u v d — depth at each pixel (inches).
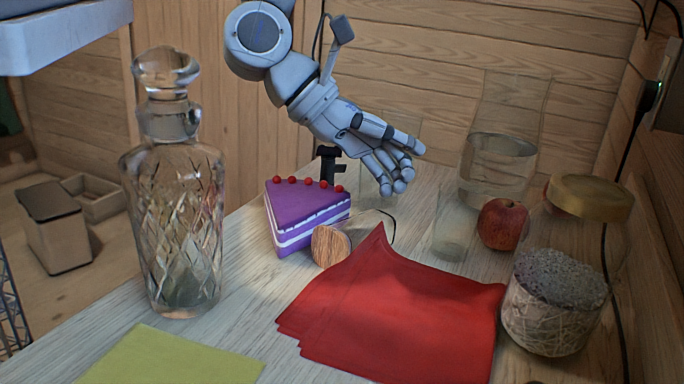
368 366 16.41
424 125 60.72
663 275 18.37
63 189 75.86
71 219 70.18
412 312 19.23
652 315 17.91
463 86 56.55
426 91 58.83
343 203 24.64
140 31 75.54
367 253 21.58
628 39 46.88
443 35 55.20
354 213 27.02
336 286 20.42
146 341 16.56
